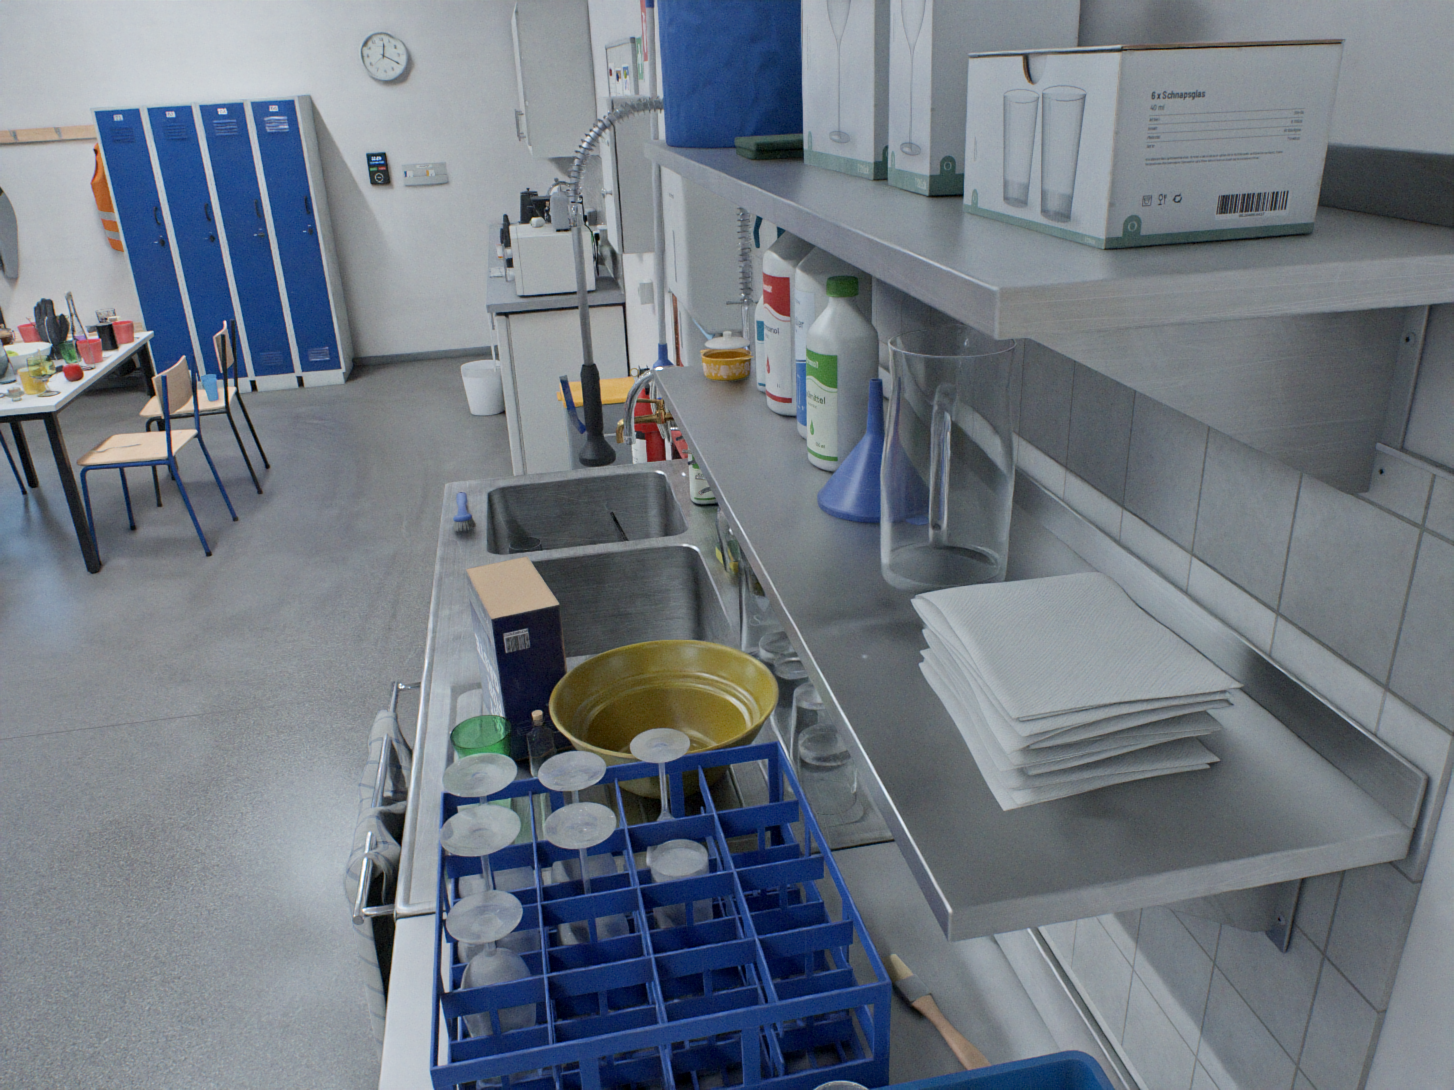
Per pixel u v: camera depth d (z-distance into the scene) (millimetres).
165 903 2723
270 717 3517
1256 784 663
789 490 1156
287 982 2466
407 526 4983
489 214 7659
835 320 1146
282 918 2659
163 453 4625
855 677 800
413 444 6107
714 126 1296
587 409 1920
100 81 6910
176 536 4992
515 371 5097
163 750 3363
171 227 6854
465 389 6558
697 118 1305
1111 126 505
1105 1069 1021
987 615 758
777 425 1366
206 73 7006
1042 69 568
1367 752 645
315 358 7315
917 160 766
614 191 3431
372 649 3913
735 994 1065
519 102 7420
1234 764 683
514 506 2780
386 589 4373
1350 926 685
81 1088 2215
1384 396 608
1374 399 607
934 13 705
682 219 2204
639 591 2391
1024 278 466
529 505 2786
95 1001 2431
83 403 7261
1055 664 698
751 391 1514
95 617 4247
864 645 843
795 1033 1102
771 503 1124
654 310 4001
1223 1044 843
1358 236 536
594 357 5138
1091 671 688
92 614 4273
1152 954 937
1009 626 746
